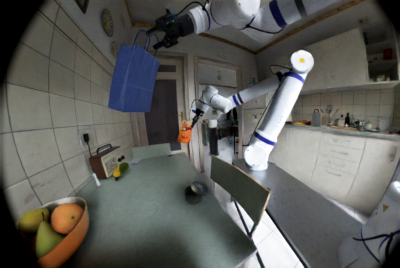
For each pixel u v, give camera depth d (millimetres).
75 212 113
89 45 333
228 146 3461
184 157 733
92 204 229
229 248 159
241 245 162
